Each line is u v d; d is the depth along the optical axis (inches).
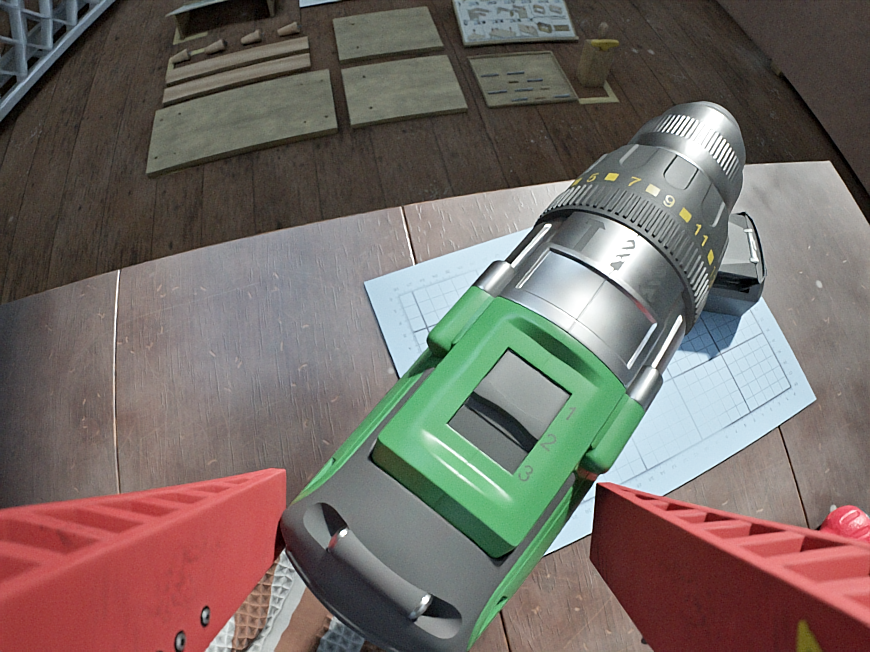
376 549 3.67
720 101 59.55
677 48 63.76
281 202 50.24
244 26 62.78
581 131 55.31
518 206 15.80
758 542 2.44
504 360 4.28
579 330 4.28
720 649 2.16
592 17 65.33
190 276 14.56
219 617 3.01
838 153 57.85
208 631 2.81
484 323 4.44
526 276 4.64
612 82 59.24
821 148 57.90
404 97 55.49
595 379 4.20
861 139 52.25
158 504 2.87
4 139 54.95
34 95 58.43
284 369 13.55
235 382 13.36
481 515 3.70
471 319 4.59
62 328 13.78
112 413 12.84
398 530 3.72
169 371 13.40
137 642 1.99
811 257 15.65
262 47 59.47
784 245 15.77
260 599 10.55
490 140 54.21
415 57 59.57
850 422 13.29
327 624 10.93
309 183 51.22
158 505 2.87
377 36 60.24
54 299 14.16
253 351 13.71
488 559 3.81
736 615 2.09
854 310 14.89
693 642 2.45
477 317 4.59
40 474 11.99
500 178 52.06
